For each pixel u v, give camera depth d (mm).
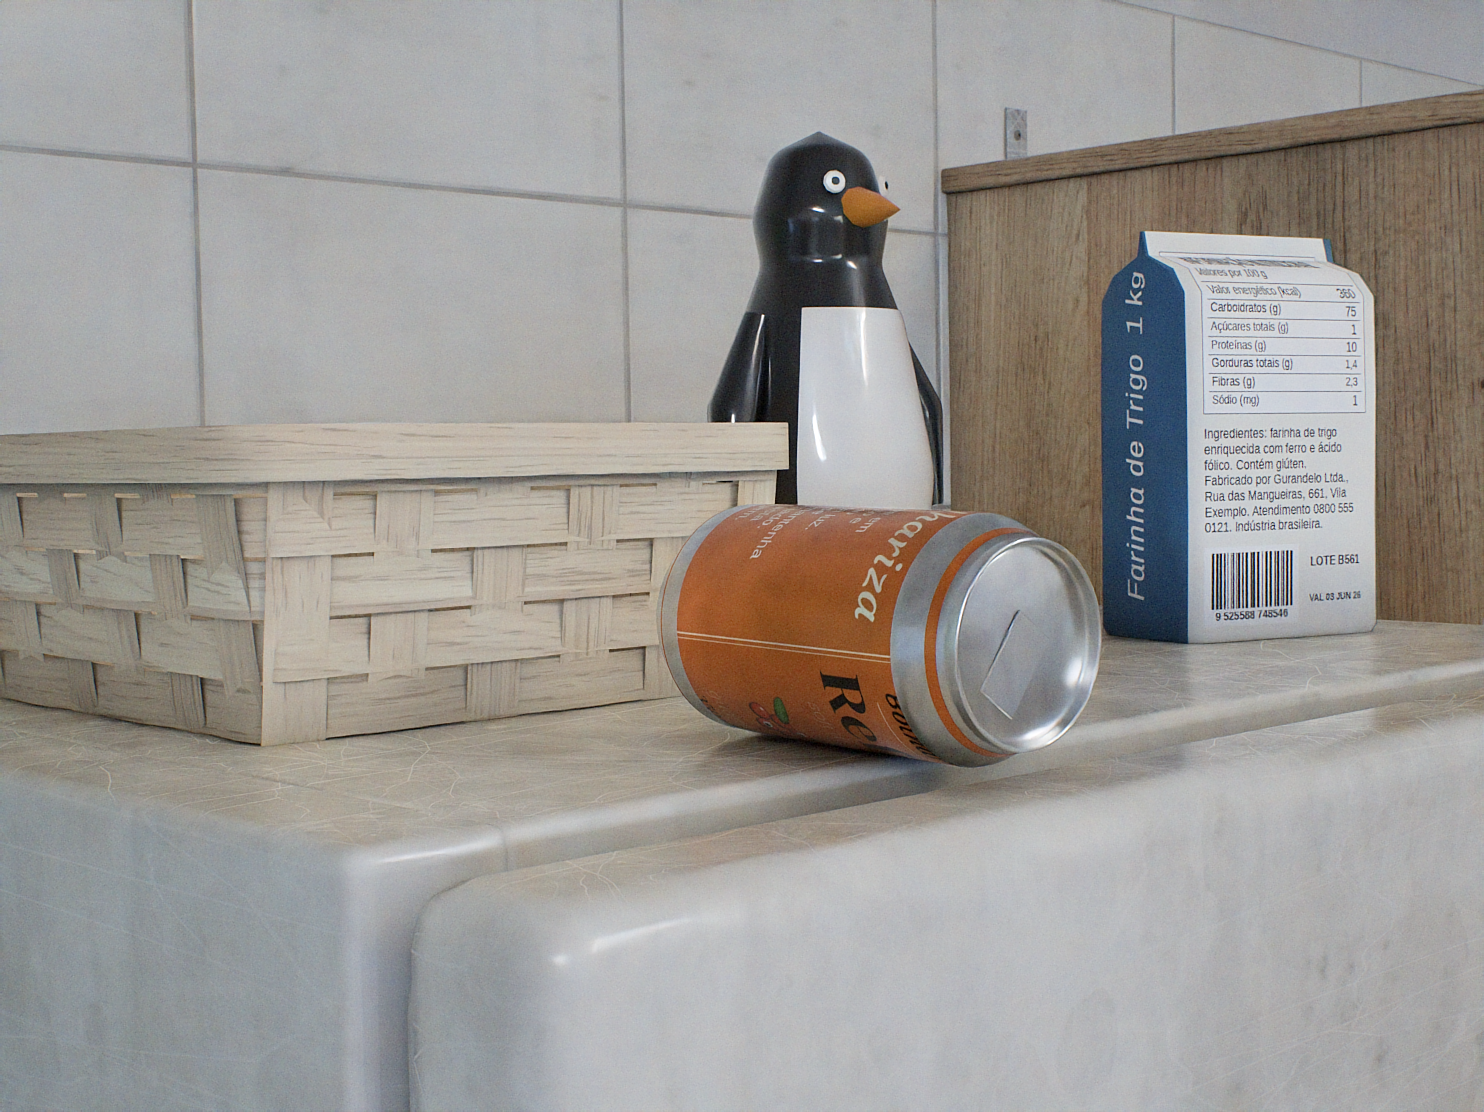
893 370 855
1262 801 551
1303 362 865
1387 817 594
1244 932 544
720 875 425
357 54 1163
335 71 1154
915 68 1487
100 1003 516
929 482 869
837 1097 438
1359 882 584
